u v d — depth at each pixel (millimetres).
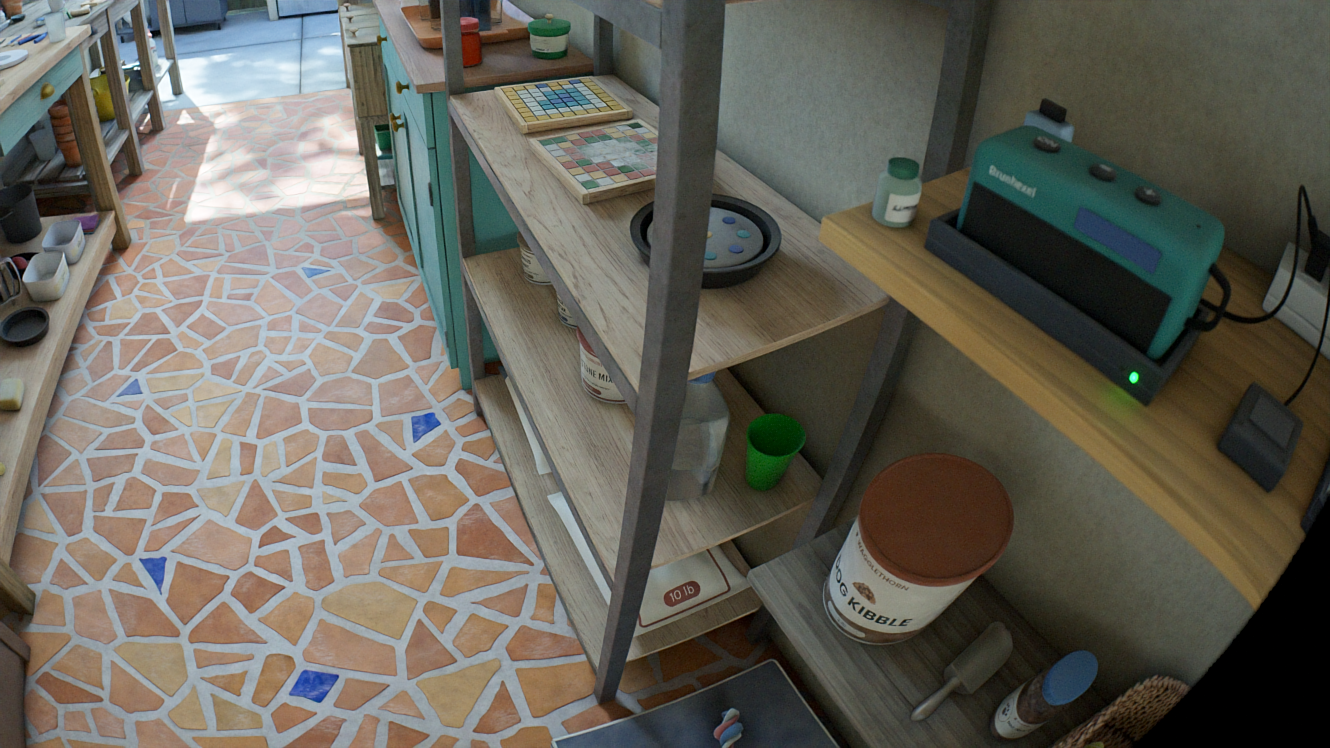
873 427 687
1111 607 280
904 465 531
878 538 454
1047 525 416
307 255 2355
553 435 945
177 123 3617
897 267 358
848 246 399
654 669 884
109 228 2212
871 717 354
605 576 711
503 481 1394
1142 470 165
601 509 800
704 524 755
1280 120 236
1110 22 404
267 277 2212
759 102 942
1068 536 383
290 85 4210
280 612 1003
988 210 328
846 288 672
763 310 655
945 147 563
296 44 5162
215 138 3403
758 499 782
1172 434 170
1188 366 205
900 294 352
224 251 2363
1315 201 191
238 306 2042
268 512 1266
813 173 835
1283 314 183
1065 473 414
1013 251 309
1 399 1218
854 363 761
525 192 936
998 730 248
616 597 676
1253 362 175
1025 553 433
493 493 1360
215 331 1908
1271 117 245
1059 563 381
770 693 731
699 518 766
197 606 977
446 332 1618
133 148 2924
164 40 3976
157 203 2707
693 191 469
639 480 577
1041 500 435
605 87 1286
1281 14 230
